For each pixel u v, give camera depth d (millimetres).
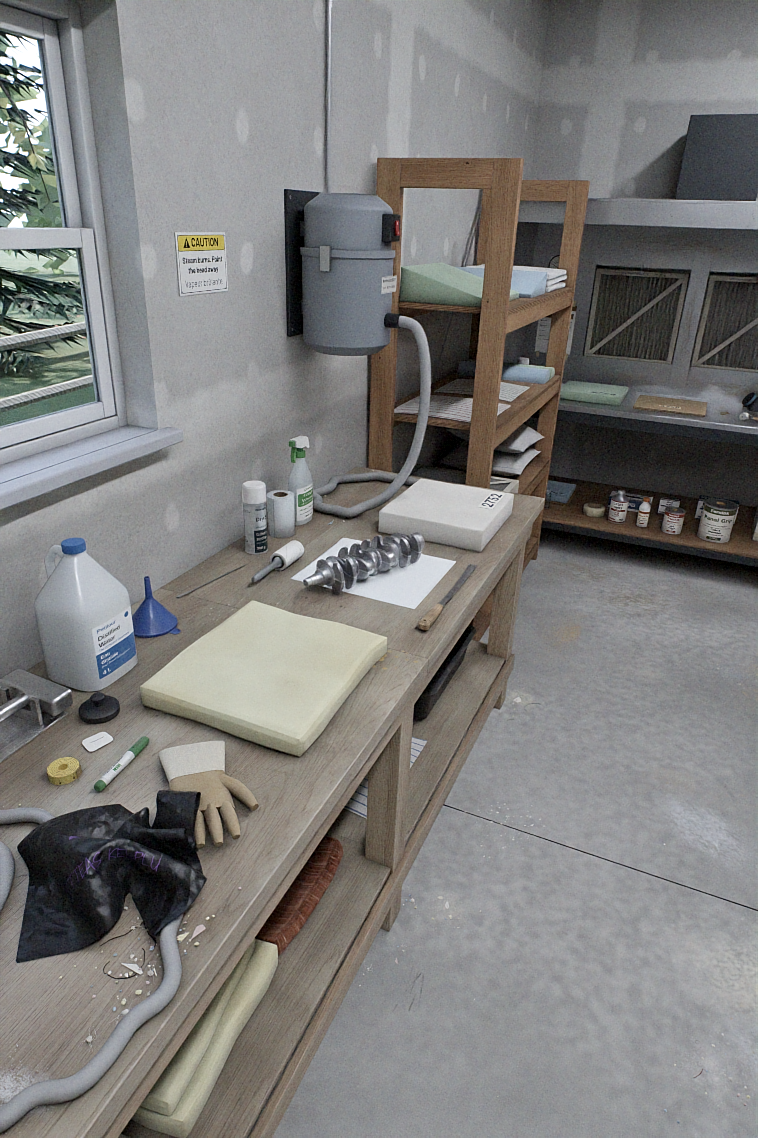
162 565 1910
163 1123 1296
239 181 1875
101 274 1643
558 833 2314
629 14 3873
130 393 1779
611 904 2078
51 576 1423
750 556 3864
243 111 1833
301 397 2394
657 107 3978
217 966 971
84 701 1439
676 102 3935
